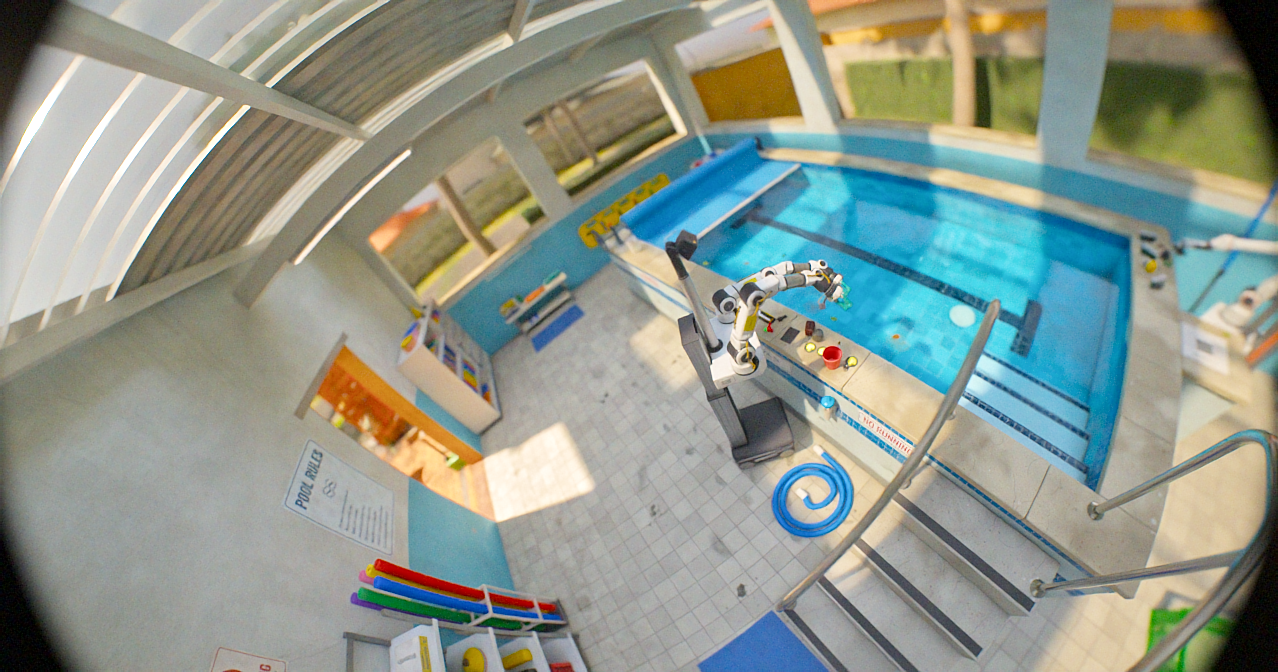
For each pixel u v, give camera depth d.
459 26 1.227
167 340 0.708
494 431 3.879
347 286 2.941
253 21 0.326
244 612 0.498
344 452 1.687
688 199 3.903
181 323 0.819
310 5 0.435
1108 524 0.388
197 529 0.517
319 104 0.953
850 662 0.966
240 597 0.522
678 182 3.790
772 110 5.607
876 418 1.379
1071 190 1.150
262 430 1.120
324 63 0.729
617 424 3.136
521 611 1.647
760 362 1.473
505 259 4.763
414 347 3.174
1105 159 0.813
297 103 0.770
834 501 1.784
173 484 0.507
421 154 3.526
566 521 2.585
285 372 1.518
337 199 1.517
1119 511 0.378
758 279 1.634
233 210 0.968
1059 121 0.987
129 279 0.466
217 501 0.666
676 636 1.580
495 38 1.705
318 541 1.064
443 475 3.710
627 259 3.493
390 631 1.037
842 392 1.514
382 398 2.771
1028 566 0.580
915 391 1.259
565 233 5.040
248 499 0.824
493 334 5.155
